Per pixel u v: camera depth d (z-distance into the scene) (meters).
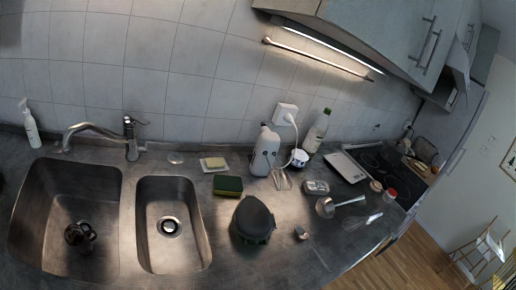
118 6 0.337
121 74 0.432
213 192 0.547
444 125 1.433
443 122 1.445
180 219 0.528
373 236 0.570
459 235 1.339
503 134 1.121
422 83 0.593
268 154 0.653
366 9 0.300
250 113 0.732
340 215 0.638
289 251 0.450
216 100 0.637
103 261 0.282
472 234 1.181
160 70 0.493
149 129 0.562
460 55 0.578
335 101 0.932
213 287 0.291
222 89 0.627
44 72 0.261
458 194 1.531
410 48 0.435
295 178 0.761
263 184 0.669
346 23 0.297
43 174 0.268
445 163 1.381
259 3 0.475
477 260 0.951
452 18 0.508
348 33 0.323
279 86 0.730
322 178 0.819
